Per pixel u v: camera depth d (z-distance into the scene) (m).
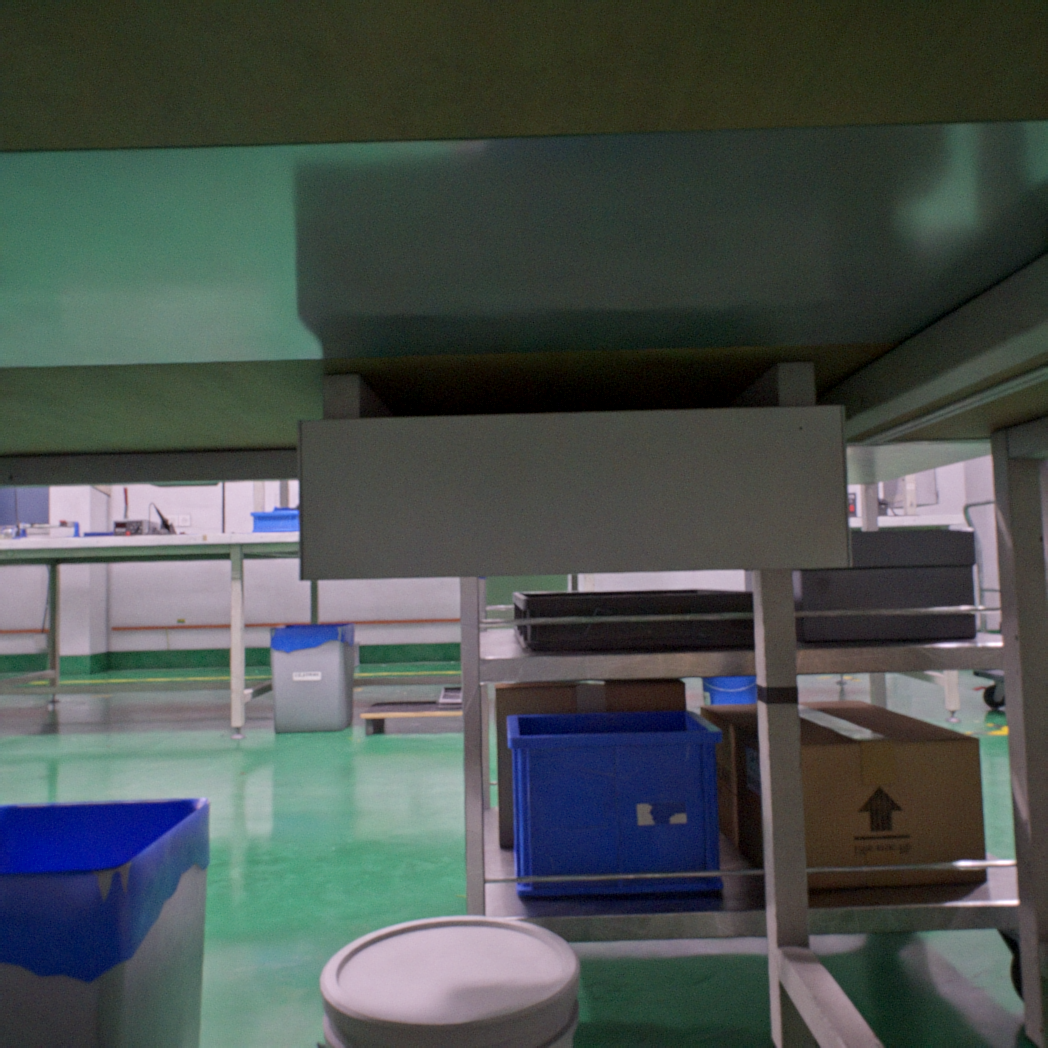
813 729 1.387
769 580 1.087
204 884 1.098
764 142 0.351
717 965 1.404
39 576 6.696
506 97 0.313
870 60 0.296
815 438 0.693
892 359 0.680
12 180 0.368
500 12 0.266
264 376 0.726
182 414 0.879
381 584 6.661
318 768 2.954
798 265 0.493
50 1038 0.849
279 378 0.734
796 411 0.694
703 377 0.771
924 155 0.366
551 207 0.407
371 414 0.771
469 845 1.185
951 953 1.429
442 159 0.358
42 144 0.339
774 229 0.440
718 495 0.691
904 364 0.658
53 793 2.701
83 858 1.119
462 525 0.692
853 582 1.316
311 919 1.637
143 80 0.297
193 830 1.047
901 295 0.553
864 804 1.271
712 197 0.401
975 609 1.227
